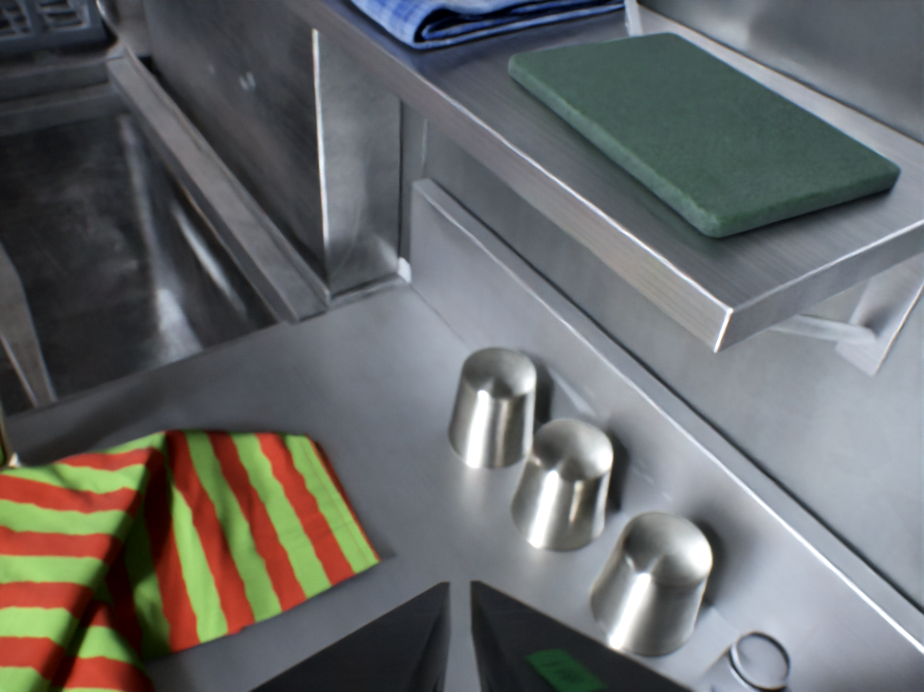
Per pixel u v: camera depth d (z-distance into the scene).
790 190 0.301
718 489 0.521
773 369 0.477
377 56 0.402
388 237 0.840
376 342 0.750
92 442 0.640
